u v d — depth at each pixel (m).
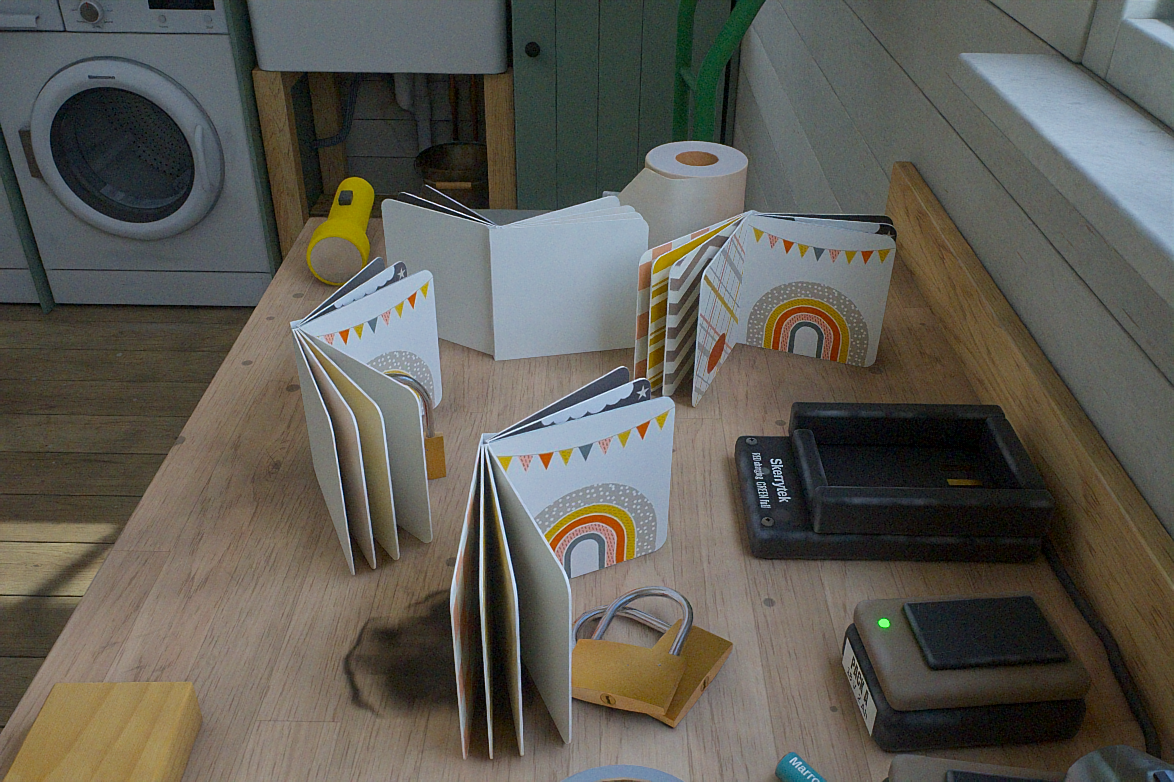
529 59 2.372
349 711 0.550
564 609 0.482
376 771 0.519
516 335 0.843
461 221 0.808
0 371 2.526
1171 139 0.574
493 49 2.413
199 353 2.607
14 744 0.530
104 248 2.696
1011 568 0.648
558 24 2.329
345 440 0.610
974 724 0.520
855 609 0.560
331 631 0.598
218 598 0.619
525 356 0.855
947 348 0.876
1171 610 0.535
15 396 2.434
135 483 2.163
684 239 0.783
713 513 0.690
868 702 0.536
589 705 0.555
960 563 0.651
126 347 2.628
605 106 2.428
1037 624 0.536
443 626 0.601
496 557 0.546
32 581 1.915
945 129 0.957
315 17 2.378
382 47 2.413
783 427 0.775
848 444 0.718
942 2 0.971
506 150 2.560
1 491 2.136
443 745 0.532
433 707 0.552
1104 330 0.651
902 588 0.632
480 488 0.557
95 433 2.312
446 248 0.830
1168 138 0.576
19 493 2.132
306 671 0.572
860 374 0.840
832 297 0.828
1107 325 0.647
